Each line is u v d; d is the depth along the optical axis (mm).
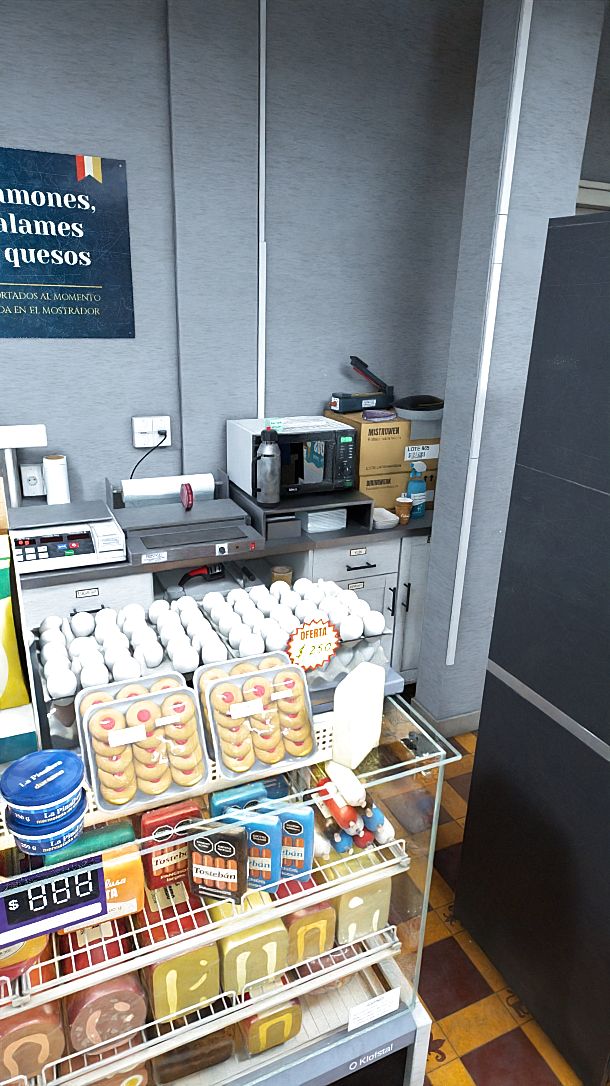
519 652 1718
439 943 2050
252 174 2674
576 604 1523
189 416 2887
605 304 1357
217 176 2623
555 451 1526
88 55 2355
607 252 1338
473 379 2473
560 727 1616
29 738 1016
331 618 1280
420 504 3026
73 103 2382
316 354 3074
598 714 1503
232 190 2663
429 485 3129
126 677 1067
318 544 2737
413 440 3005
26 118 2340
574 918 1651
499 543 2771
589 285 1387
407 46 2796
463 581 2735
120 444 2839
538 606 1635
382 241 3029
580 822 1594
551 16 2123
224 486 2928
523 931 1839
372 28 2716
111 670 1111
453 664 2890
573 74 2220
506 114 2171
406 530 2901
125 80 2424
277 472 2625
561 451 1509
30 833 870
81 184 2468
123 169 2508
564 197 2360
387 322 3170
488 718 1867
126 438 2841
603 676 1477
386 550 2916
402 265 3107
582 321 1414
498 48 2168
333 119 2768
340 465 2855
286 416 3112
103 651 1179
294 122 2709
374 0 2685
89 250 2549
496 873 1919
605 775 1506
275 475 2622
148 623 1278
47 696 1031
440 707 2944
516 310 2430
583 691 1536
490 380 2484
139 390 2799
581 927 1633
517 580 1692
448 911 2157
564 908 1679
